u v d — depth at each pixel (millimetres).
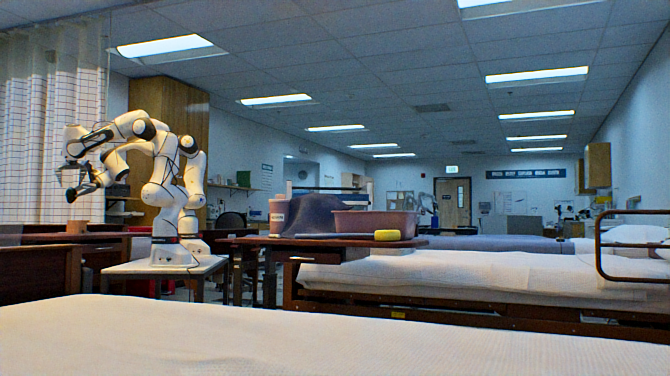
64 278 1259
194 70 6000
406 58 5473
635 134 6049
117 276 2137
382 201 14607
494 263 2097
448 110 8037
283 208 2241
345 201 3856
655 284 1827
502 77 6252
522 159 13198
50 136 4384
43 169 4348
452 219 13791
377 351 716
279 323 901
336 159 12807
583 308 1946
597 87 6567
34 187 4360
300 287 2507
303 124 9332
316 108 7980
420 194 10603
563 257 2580
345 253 1883
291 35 4826
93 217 4223
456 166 13803
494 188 13425
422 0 4029
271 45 5109
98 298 1165
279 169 9961
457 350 725
